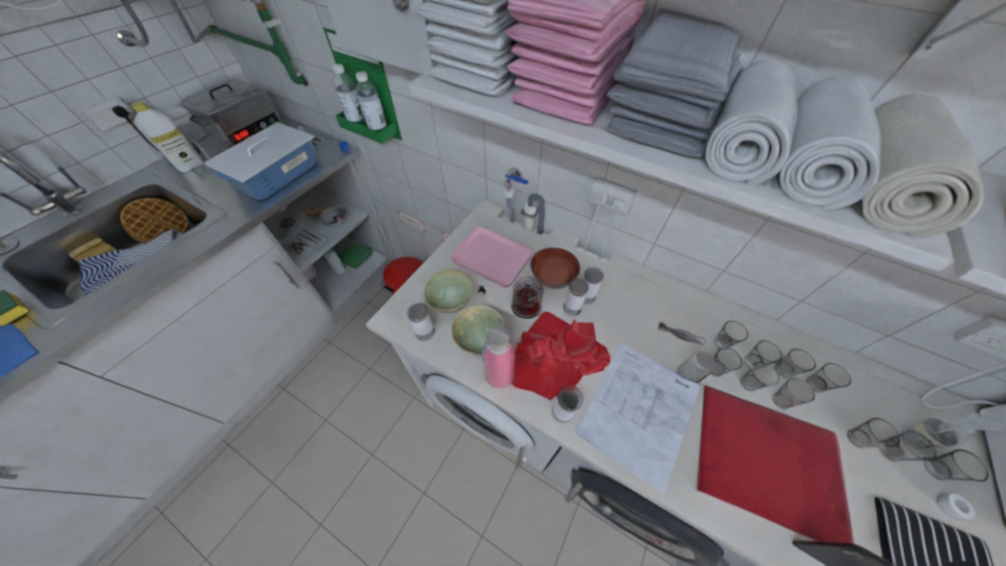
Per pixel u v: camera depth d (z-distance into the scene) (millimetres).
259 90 1387
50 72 1061
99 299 981
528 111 648
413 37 794
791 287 897
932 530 691
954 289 713
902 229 466
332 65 1183
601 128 618
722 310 1007
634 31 648
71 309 956
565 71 573
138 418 1168
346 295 1872
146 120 1170
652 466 759
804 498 722
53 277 1163
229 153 1225
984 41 482
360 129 1213
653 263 1079
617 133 579
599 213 1047
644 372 888
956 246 479
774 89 511
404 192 1520
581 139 596
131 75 1210
